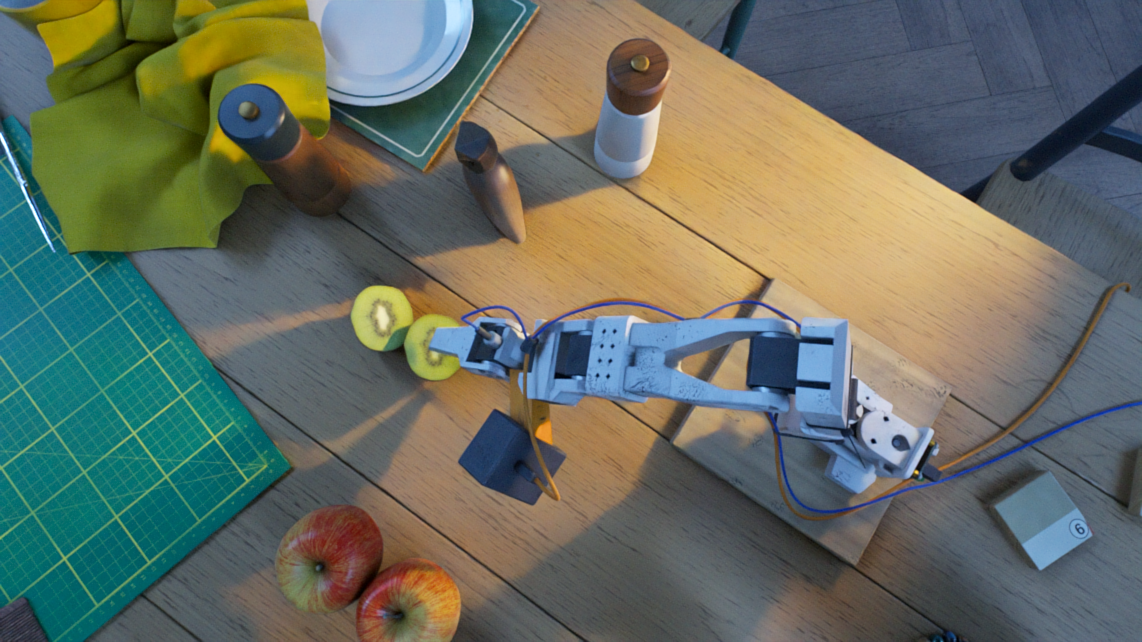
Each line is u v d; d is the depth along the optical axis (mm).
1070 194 974
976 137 1489
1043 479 586
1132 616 576
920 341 626
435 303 631
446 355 586
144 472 593
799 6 1559
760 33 1543
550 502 592
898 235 649
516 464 467
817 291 636
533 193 656
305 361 618
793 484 584
